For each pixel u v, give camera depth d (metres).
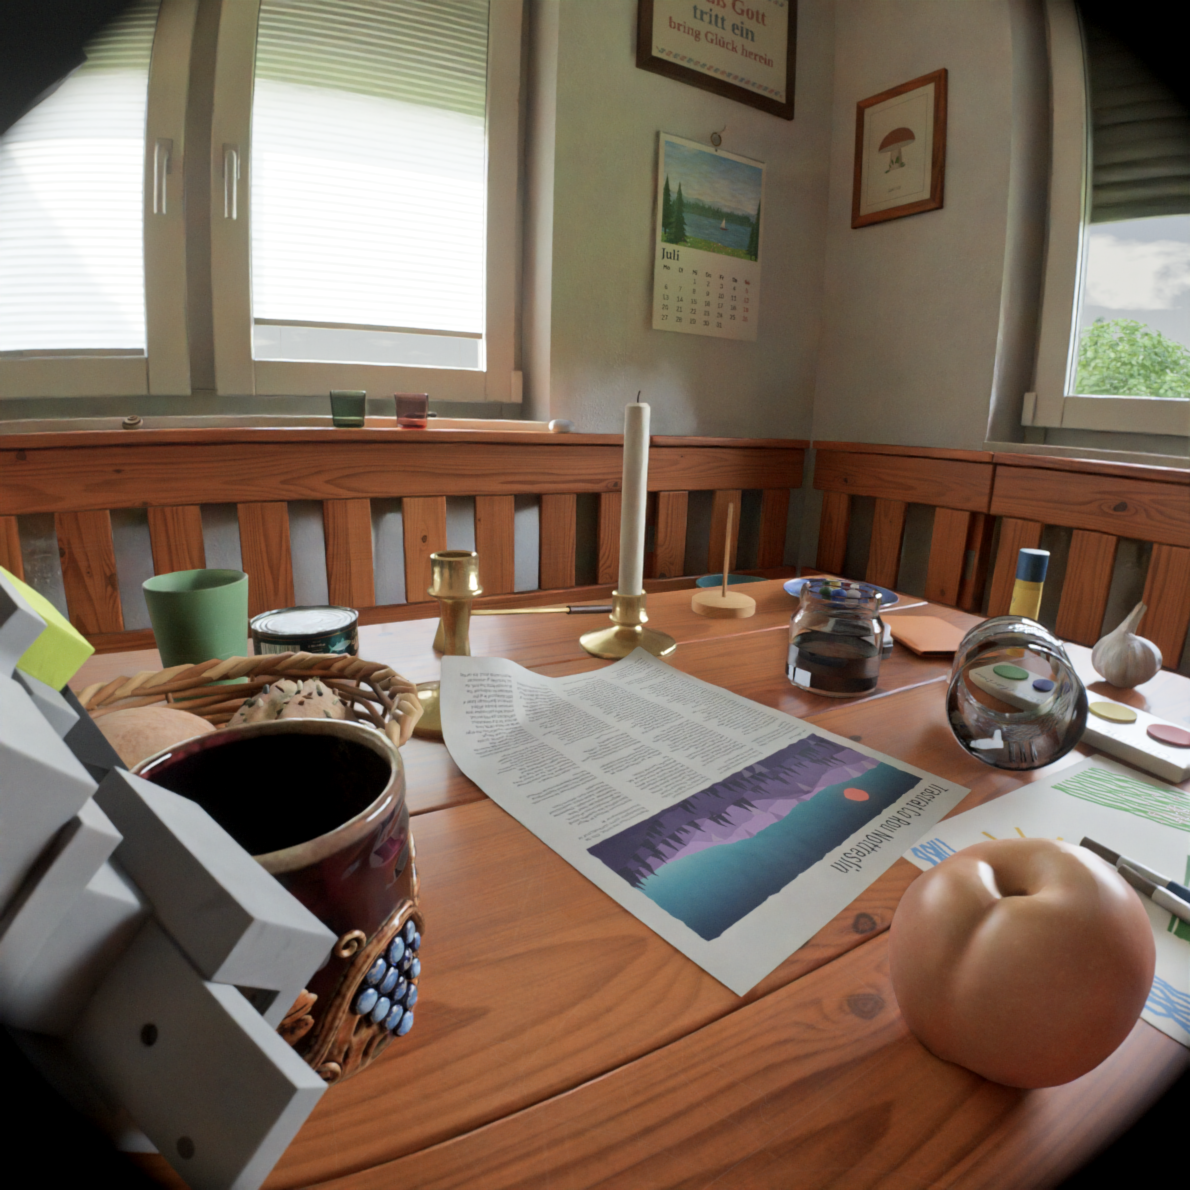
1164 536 0.964
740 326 1.537
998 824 0.330
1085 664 0.580
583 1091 0.187
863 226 1.509
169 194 1.025
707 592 0.742
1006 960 0.162
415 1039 0.202
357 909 0.167
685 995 0.225
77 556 0.936
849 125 1.508
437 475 1.188
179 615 0.415
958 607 1.321
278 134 1.095
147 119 0.974
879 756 0.402
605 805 0.343
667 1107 0.182
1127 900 0.165
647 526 1.468
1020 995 0.157
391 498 1.249
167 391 1.100
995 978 0.162
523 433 1.236
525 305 1.427
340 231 1.187
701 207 1.415
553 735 0.419
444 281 1.308
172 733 0.275
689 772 0.378
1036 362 1.339
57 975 0.071
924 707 0.480
